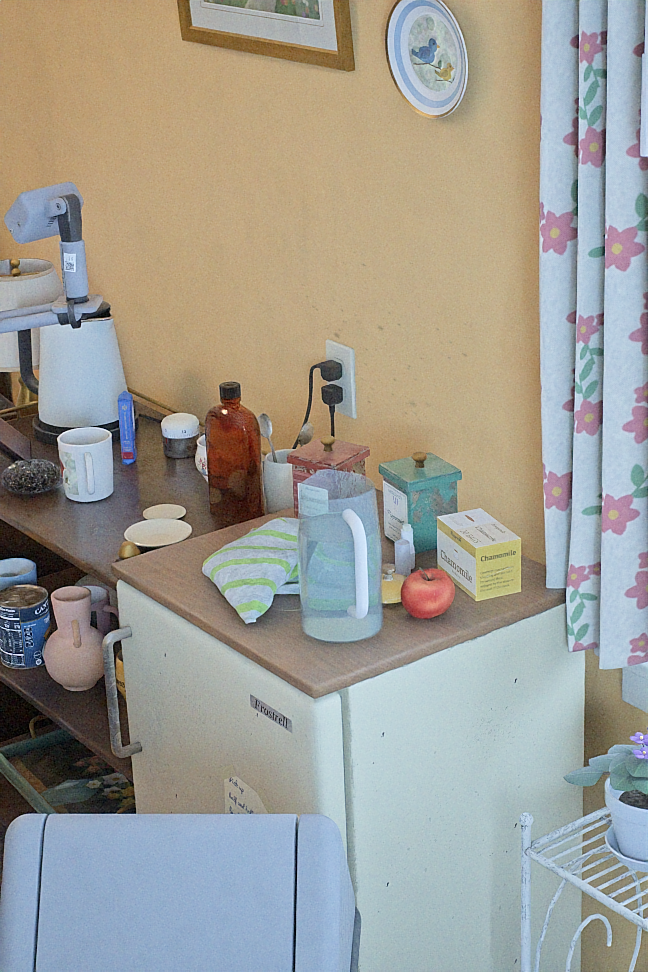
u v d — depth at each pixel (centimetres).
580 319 226.9
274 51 283.1
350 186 278.6
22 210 244.8
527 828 227.8
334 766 228.2
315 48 275.1
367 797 233.1
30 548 346.9
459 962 252.3
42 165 355.8
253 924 189.9
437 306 268.9
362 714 228.6
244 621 239.5
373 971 242.6
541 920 260.2
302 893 190.5
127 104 324.8
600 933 274.7
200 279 319.7
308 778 229.1
